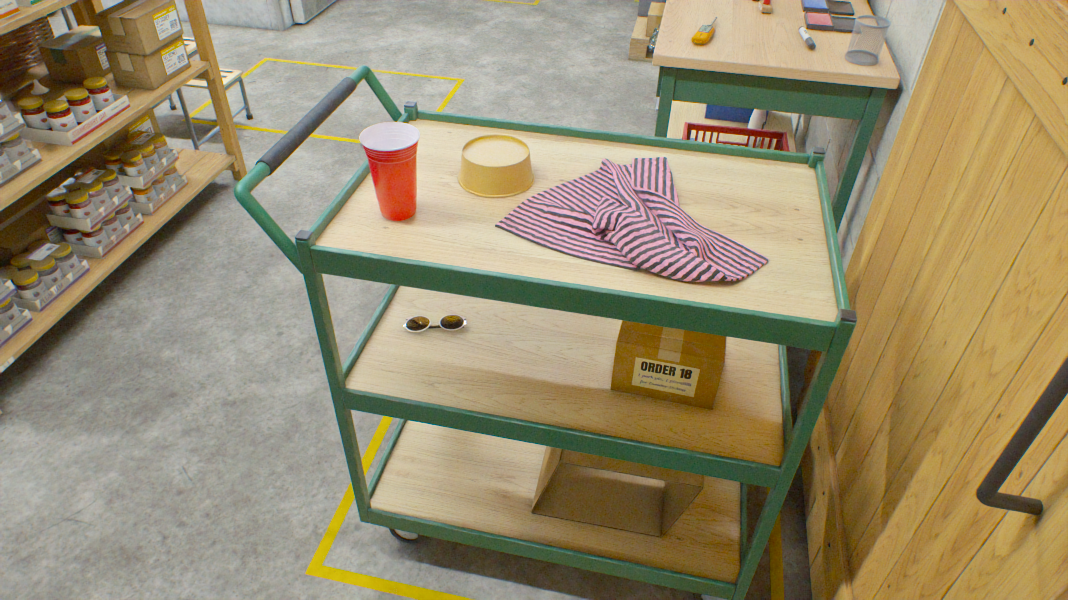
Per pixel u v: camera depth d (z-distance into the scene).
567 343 1.545
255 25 4.537
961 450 1.057
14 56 2.618
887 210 1.574
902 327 1.374
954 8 1.361
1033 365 0.901
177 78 2.645
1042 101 0.947
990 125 1.129
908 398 1.290
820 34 1.984
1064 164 0.901
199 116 3.590
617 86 3.944
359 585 1.711
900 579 1.203
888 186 1.594
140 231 2.592
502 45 4.384
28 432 2.049
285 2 4.482
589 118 3.638
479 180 1.338
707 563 1.594
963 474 1.040
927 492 1.151
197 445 2.022
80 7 2.754
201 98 3.749
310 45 4.337
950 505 1.065
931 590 1.084
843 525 1.535
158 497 1.890
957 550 1.023
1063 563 0.782
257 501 1.885
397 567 1.748
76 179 2.431
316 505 1.878
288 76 3.981
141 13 2.443
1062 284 0.865
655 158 1.452
